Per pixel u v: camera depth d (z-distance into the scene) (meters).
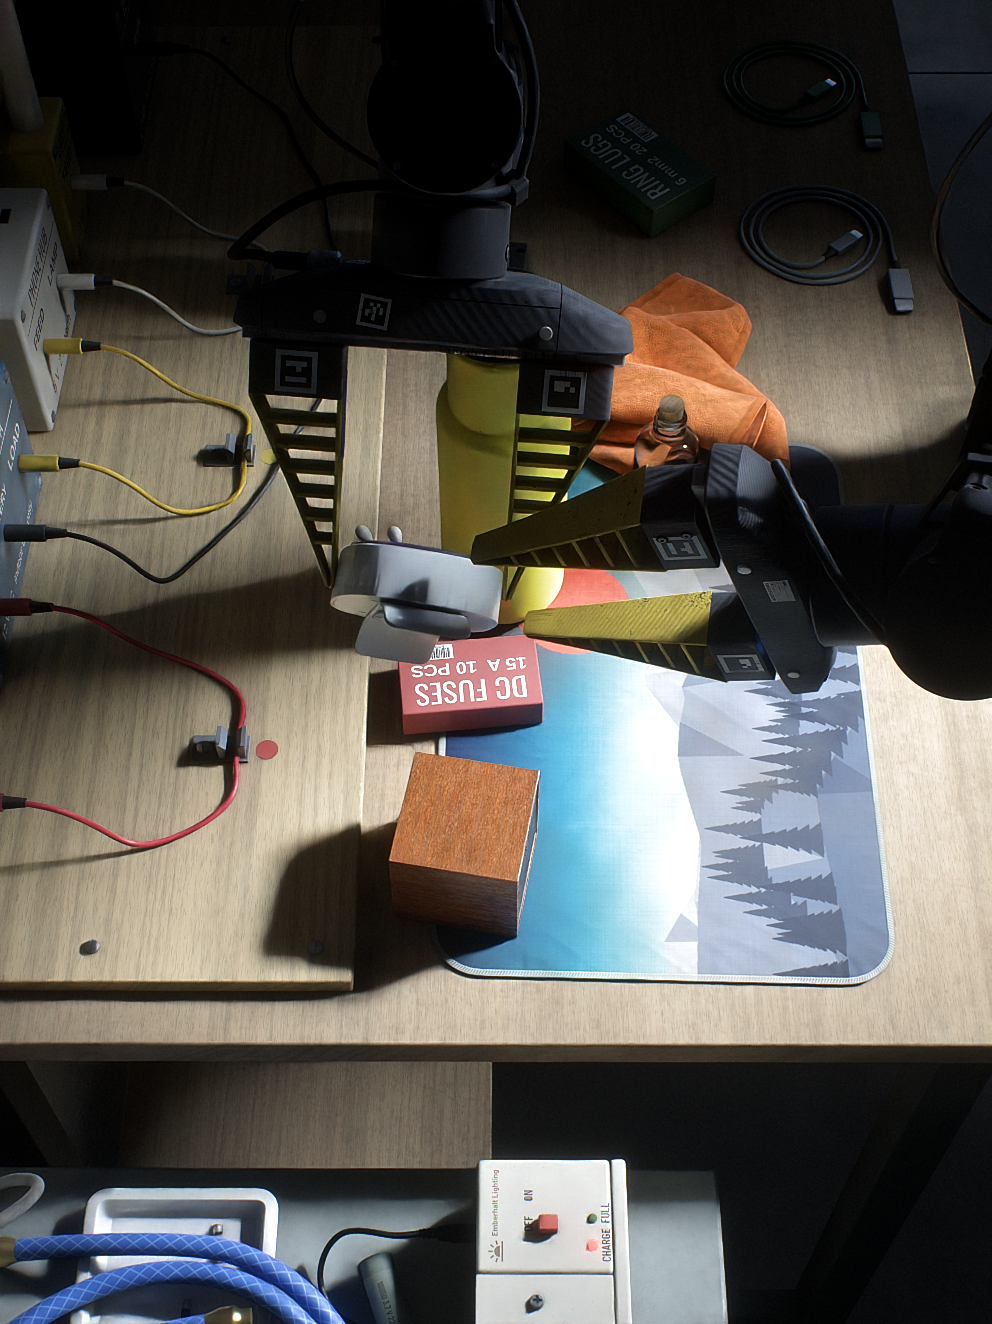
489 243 0.730
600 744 1.024
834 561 0.651
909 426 1.169
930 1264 1.691
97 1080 1.647
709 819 0.995
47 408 1.138
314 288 0.737
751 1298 1.494
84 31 1.227
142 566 1.089
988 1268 1.688
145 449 1.145
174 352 1.196
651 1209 0.970
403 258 0.727
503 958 0.946
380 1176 0.981
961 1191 1.731
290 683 1.038
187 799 0.993
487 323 0.739
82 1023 0.928
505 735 1.028
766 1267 1.690
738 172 1.318
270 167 1.306
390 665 1.060
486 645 1.038
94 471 1.134
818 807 0.999
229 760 1.005
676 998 0.934
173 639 1.057
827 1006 0.931
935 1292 1.675
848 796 1.003
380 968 0.945
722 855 0.981
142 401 1.170
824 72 1.387
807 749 1.021
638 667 1.055
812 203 1.298
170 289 1.231
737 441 1.132
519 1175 0.917
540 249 1.271
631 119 1.314
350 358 1.192
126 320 1.214
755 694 1.044
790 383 1.193
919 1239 1.704
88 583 1.082
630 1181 0.979
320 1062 1.599
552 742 1.025
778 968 0.942
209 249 1.255
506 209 0.734
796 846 0.984
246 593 1.077
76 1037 0.923
